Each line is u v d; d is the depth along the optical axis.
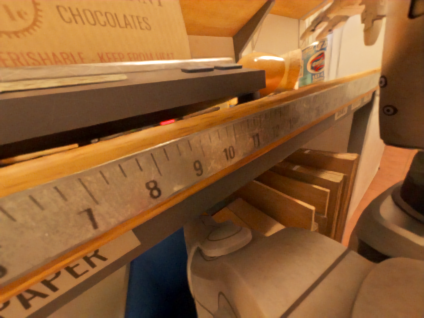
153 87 0.062
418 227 0.101
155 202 0.058
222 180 0.125
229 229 0.081
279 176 0.535
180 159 0.060
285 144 0.174
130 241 0.089
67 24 0.115
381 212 0.118
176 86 0.067
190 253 0.097
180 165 0.060
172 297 0.533
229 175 0.129
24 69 0.081
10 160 0.266
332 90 0.136
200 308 0.059
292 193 0.511
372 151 0.697
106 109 0.054
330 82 0.134
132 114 0.060
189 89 0.071
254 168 0.148
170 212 0.102
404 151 1.259
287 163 0.541
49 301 0.072
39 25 0.107
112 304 0.426
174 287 0.545
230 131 0.072
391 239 0.107
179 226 0.109
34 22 0.106
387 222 0.110
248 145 0.083
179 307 0.515
